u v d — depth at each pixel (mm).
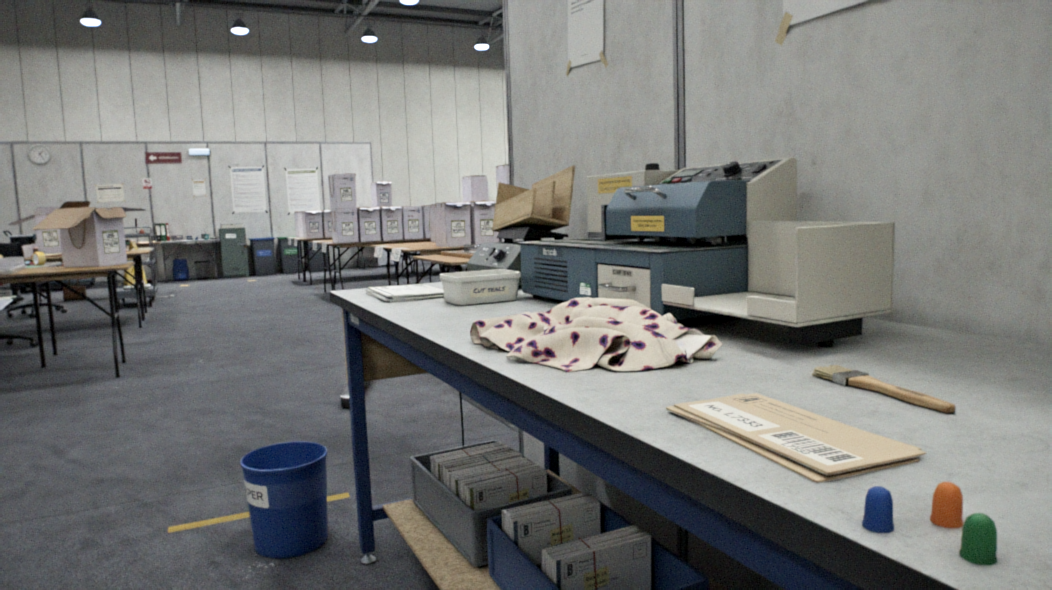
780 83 1475
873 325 1212
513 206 2077
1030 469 555
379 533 2330
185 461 3081
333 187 8540
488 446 2097
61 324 7465
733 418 695
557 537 1641
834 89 1355
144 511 2555
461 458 2010
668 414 745
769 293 1278
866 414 717
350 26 26751
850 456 580
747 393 814
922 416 703
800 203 1456
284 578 2053
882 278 1040
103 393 4359
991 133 1094
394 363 2145
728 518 616
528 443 2773
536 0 2407
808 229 962
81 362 5364
